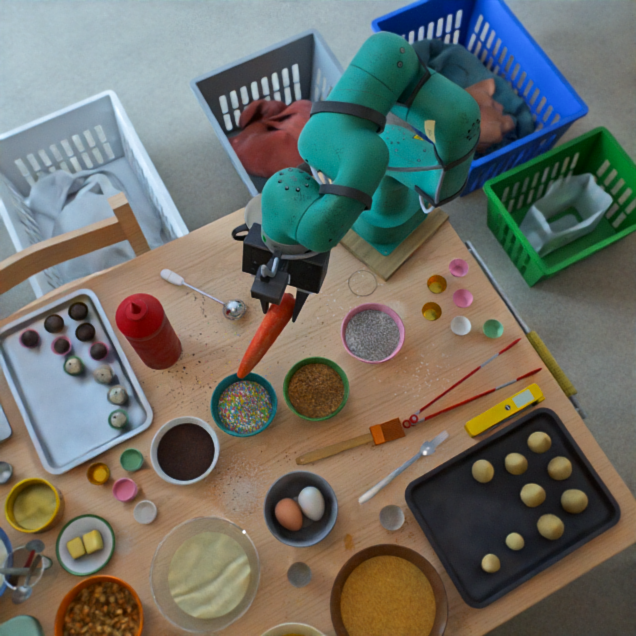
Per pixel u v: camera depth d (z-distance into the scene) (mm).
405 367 1417
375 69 975
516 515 1317
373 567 1260
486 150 2395
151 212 2377
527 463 1320
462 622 1255
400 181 1277
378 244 1486
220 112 2389
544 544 1299
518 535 1283
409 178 1252
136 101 2536
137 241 1497
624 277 2305
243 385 1367
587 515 1317
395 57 974
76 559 1281
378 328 1406
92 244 1463
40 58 2600
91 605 1222
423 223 1509
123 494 1310
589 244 2341
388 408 1388
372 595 1244
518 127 2475
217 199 2400
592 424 2138
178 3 2691
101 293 1470
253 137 2355
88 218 2141
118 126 2325
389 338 1399
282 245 1042
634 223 2272
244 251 1098
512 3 2696
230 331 1442
